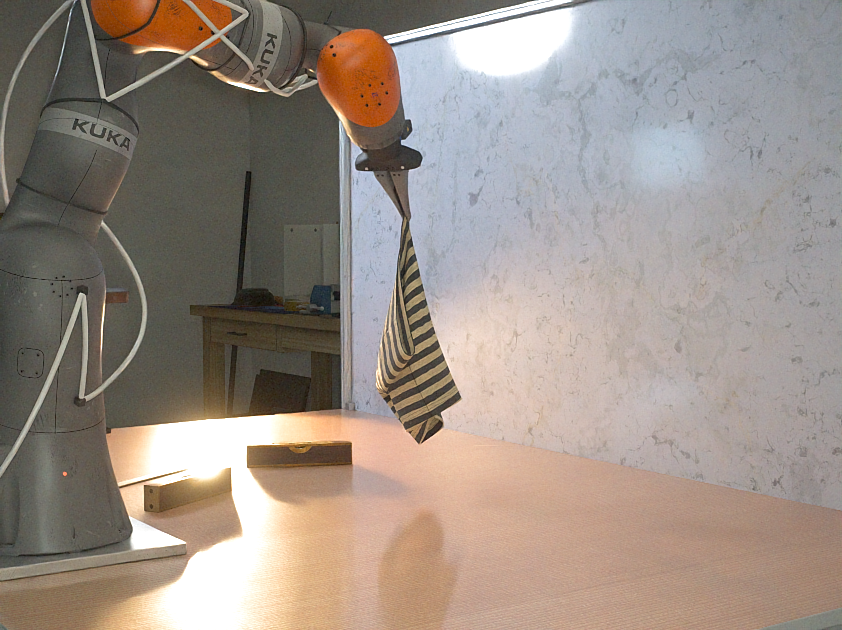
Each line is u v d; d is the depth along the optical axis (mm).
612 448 2528
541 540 1887
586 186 2565
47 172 1794
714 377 2301
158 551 1782
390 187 2237
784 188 2156
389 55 2030
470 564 1749
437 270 3002
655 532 1935
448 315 2972
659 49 2385
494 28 2793
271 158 6239
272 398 6204
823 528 1954
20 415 1748
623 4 2460
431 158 3007
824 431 2105
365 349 3277
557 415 2663
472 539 1895
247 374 6472
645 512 2076
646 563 1751
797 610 1524
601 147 2525
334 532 1942
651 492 2239
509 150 2765
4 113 1962
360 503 2154
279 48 1933
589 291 2569
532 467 2488
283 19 1944
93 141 1784
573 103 2589
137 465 2517
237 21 1867
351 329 3330
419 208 3055
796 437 2153
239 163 6393
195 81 6239
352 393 3337
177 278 6234
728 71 2248
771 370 2192
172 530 1956
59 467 1759
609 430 2534
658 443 2423
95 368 1789
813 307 2115
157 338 6189
